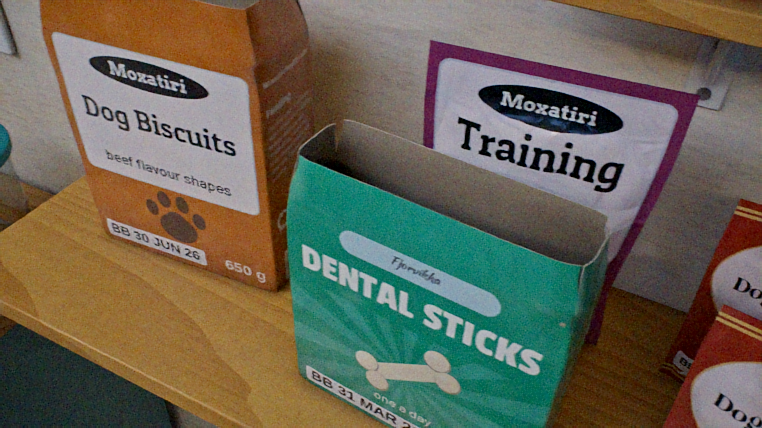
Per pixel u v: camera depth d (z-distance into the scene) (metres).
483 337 0.305
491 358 0.310
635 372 0.432
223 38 0.356
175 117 0.401
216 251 0.466
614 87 0.334
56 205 0.533
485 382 0.322
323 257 0.336
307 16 0.478
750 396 0.298
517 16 0.407
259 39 0.358
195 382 0.413
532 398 0.311
